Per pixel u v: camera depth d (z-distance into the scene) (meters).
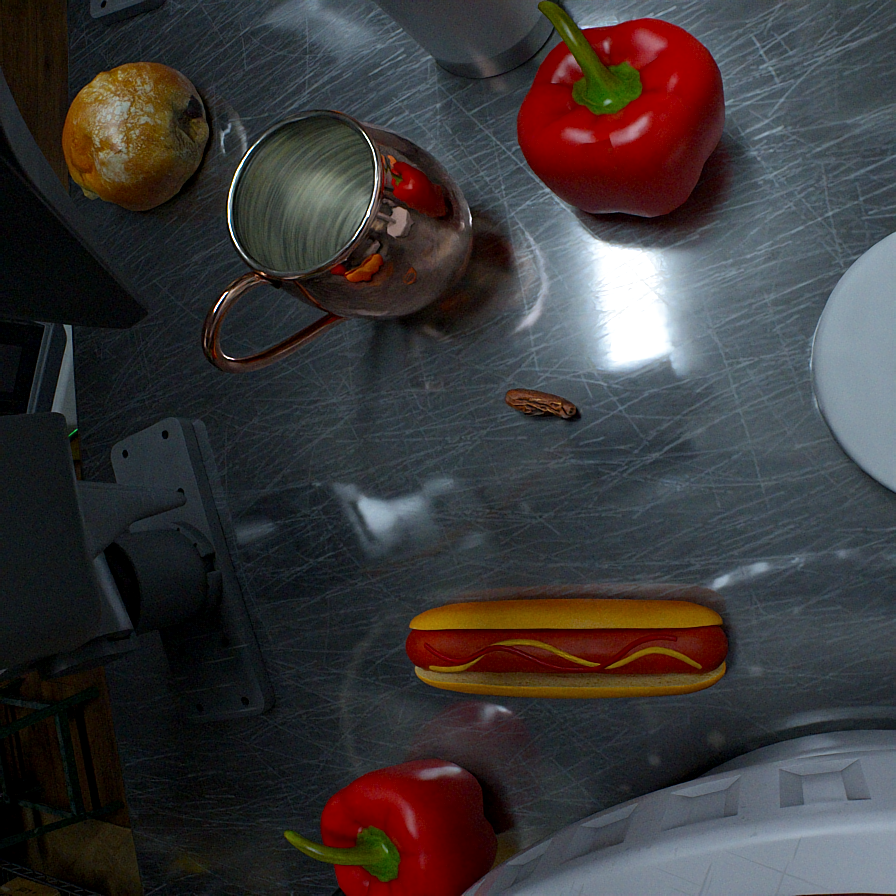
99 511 0.106
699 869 0.136
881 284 0.243
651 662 0.276
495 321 0.336
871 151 0.262
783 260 0.279
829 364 0.253
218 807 0.421
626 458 0.310
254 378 0.398
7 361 1.425
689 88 0.230
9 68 2.007
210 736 0.421
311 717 0.386
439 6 0.268
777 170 0.279
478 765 0.343
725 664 0.278
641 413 0.307
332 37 0.374
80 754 1.888
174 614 0.375
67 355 1.477
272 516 0.394
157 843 0.448
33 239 0.119
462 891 0.286
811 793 0.143
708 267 0.293
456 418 0.345
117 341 0.449
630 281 0.308
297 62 0.385
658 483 0.304
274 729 0.398
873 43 0.260
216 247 0.411
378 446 0.364
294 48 0.386
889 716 0.263
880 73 0.259
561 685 0.294
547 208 0.323
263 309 0.395
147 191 0.401
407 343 0.356
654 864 0.140
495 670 0.309
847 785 0.141
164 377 0.430
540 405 0.316
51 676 0.294
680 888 0.137
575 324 0.319
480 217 0.338
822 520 0.275
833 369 0.253
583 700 0.320
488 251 0.336
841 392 0.251
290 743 0.394
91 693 1.817
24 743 2.011
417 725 0.357
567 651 0.291
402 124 0.355
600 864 0.147
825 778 0.147
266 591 0.398
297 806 0.393
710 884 0.135
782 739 0.281
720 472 0.293
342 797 0.309
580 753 0.320
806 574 0.278
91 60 0.466
